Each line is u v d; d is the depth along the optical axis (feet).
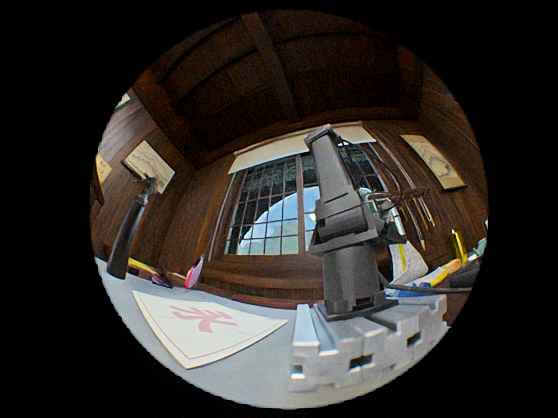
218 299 0.958
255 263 2.337
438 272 0.505
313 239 0.520
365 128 3.505
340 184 0.589
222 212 3.444
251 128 6.105
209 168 5.463
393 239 1.025
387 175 2.425
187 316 0.333
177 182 4.800
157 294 0.421
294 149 3.565
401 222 1.873
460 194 1.277
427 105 2.008
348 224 0.465
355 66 2.937
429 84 1.263
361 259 0.330
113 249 0.259
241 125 5.895
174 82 2.774
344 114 4.501
